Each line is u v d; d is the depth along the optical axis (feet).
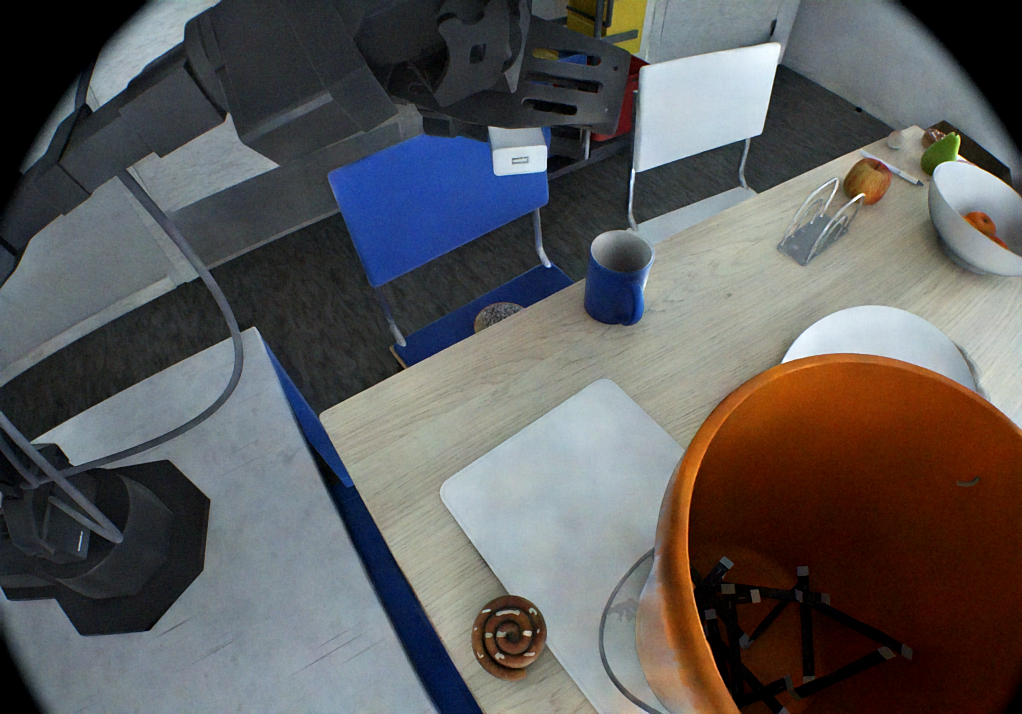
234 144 4.881
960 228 2.143
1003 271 2.136
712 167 6.839
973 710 0.813
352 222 2.530
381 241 2.701
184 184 4.862
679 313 2.186
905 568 1.161
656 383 1.995
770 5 7.485
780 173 6.818
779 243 2.417
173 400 2.032
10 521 1.151
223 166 4.980
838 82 8.144
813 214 2.569
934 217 2.311
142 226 4.926
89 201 4.381
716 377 2.011
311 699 1.470
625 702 1.408
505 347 2.090
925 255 2.431
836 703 1.255
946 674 0.959
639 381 2.000
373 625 1.588
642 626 1.272
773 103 7.938
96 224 4.589
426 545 1.661
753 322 2.163
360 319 5.360
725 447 1.028
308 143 0.622
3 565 1.467
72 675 1.457
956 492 0.990
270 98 0.533
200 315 5.424
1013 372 2.041
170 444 1.924
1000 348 2.113
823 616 1.467
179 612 1.592
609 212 6.276
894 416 1.000
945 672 0.965
